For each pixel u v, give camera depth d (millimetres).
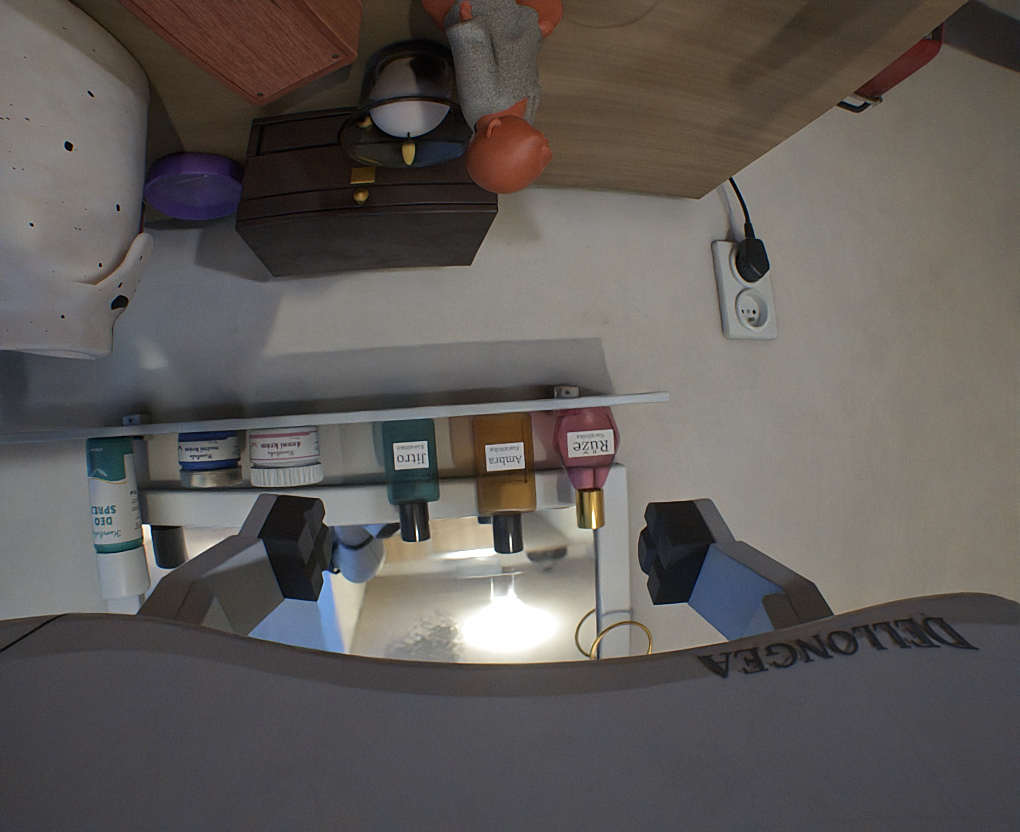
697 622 513
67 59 177
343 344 445
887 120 627
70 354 201
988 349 664
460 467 465
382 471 450
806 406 552
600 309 497
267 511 92
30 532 366
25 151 165
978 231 668
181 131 261
